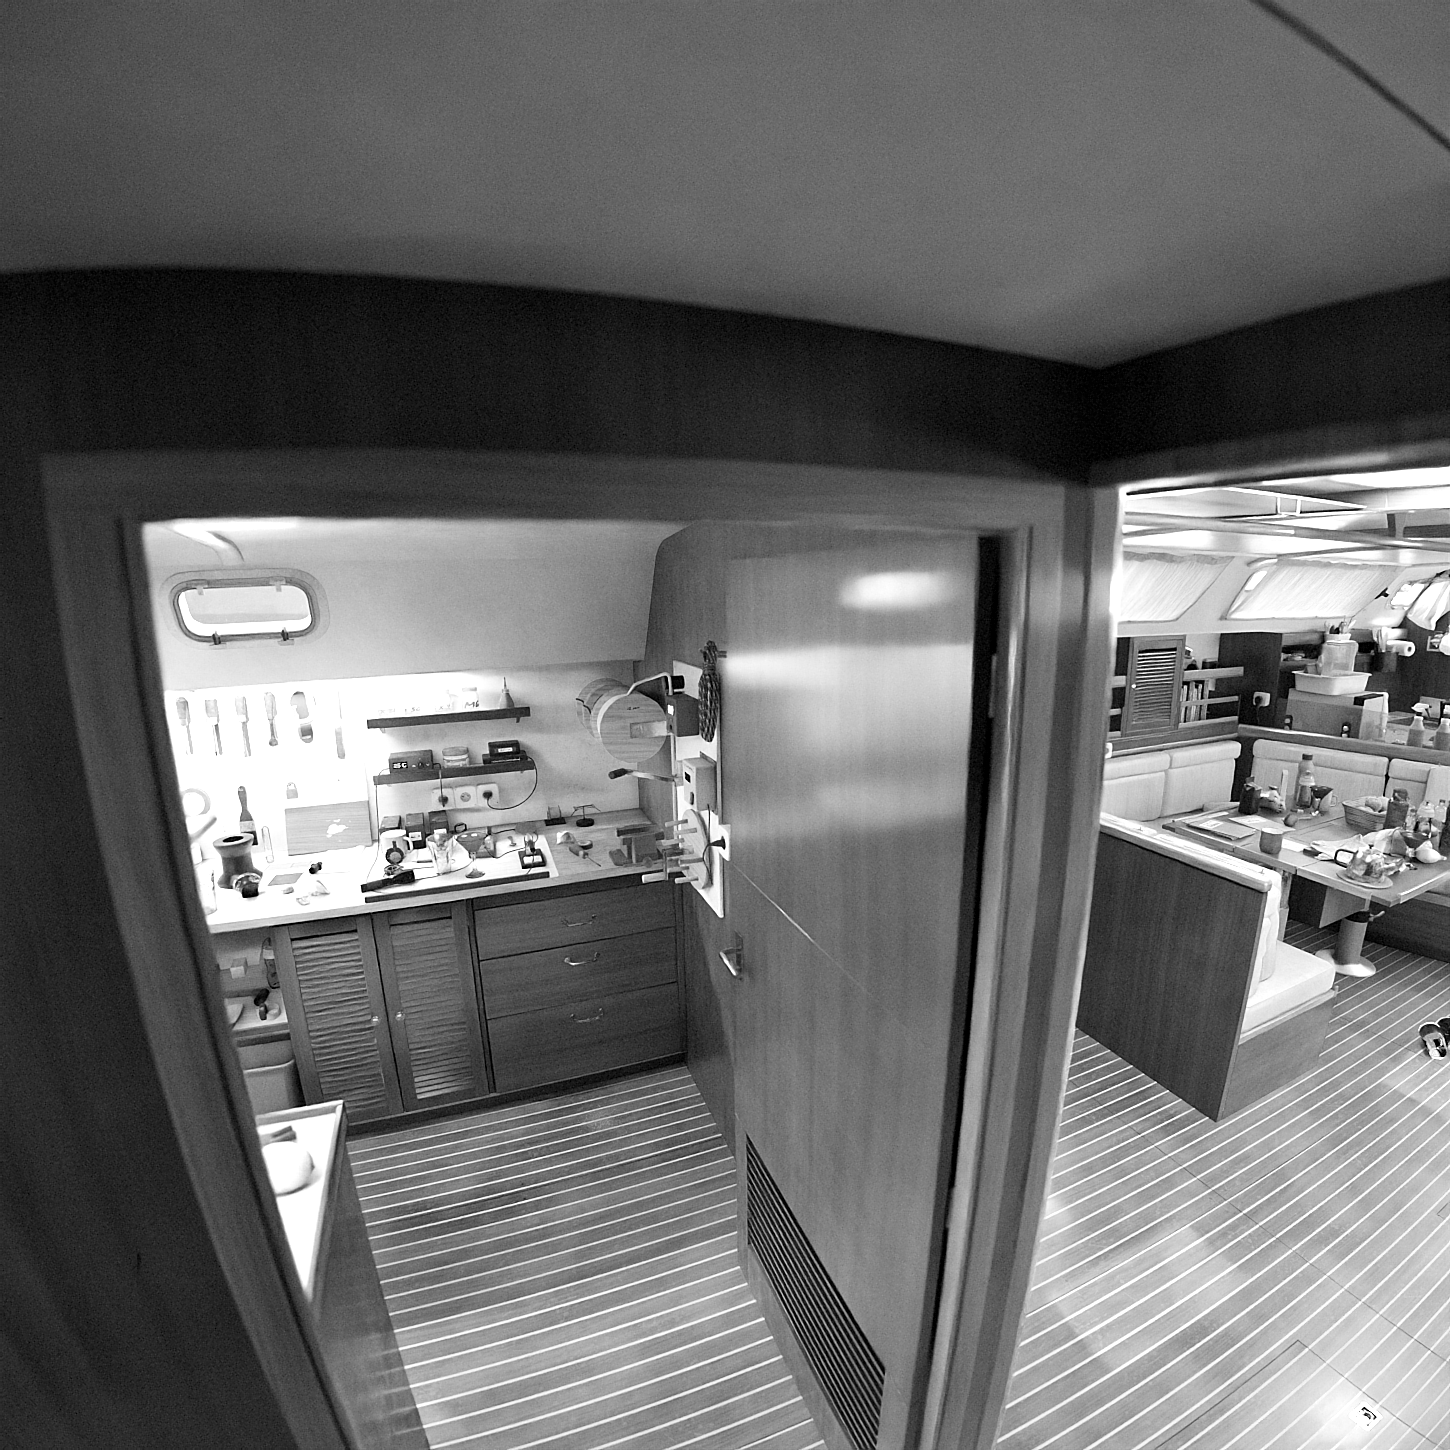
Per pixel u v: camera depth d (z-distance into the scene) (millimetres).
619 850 2469
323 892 2135
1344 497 1543
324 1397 606
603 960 2422
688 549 2098
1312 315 523
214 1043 525
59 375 419
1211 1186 1970
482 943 2257
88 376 426
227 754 2387
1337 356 510
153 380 442
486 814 2774
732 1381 1503
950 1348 939
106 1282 523
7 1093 475
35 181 304
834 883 1128
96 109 261
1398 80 238
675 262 488
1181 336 616
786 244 462
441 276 494
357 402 493
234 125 296
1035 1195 945
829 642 1077
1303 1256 1680
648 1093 2516
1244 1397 1336
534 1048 2387
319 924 2065
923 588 848
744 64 283
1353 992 2897
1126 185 369
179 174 328
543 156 351
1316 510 1595
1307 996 2308
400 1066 2229
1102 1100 2389
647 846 2292
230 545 1811
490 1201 2027
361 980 2143
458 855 2475
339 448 494
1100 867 2661
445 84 287
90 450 435
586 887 2353
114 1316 529
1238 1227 1811
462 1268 1795
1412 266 419
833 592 1052
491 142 335
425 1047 2257
